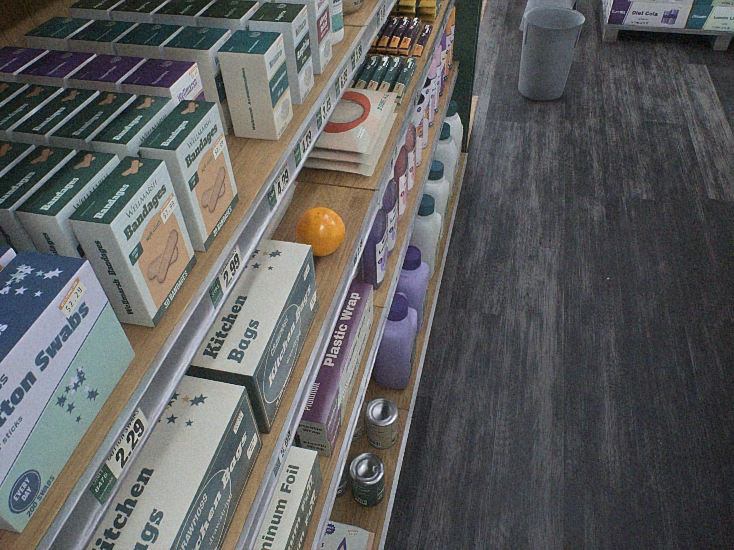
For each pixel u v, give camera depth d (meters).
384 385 1.488
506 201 2.263
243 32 0.571
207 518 0.534
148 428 0.393
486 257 2.037
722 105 2.746
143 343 0.409
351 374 1.036
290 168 0.596
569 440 1.524
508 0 3.793
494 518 1.384
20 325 0.301
